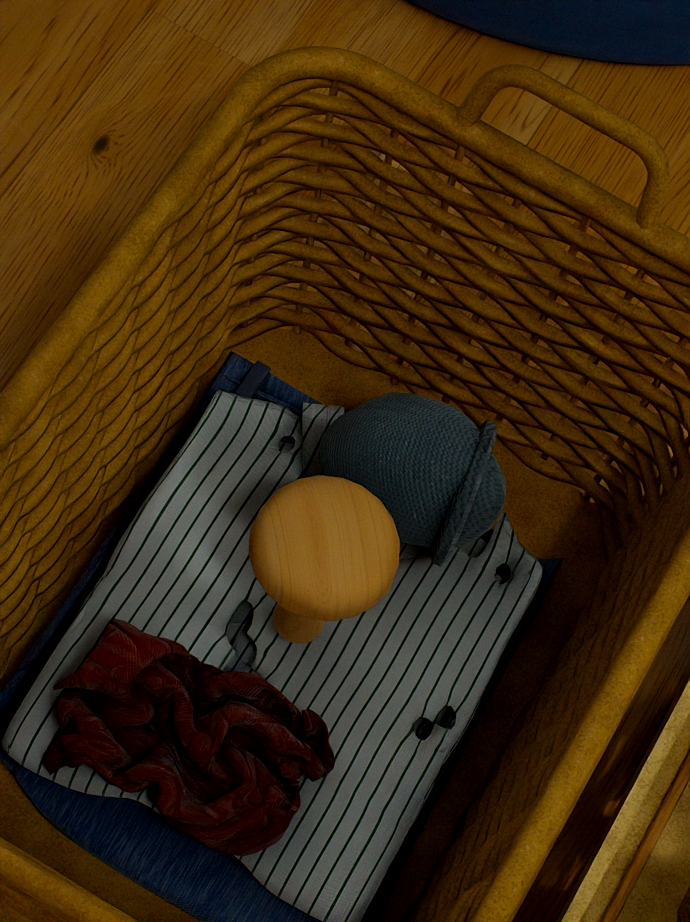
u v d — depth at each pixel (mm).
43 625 1092
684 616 1155
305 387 1171
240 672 1000
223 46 1260
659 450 1100
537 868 877
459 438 1027
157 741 999
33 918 879
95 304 949
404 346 1151
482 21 1269
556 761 921
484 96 1004
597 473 1151
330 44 1273
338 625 1065
